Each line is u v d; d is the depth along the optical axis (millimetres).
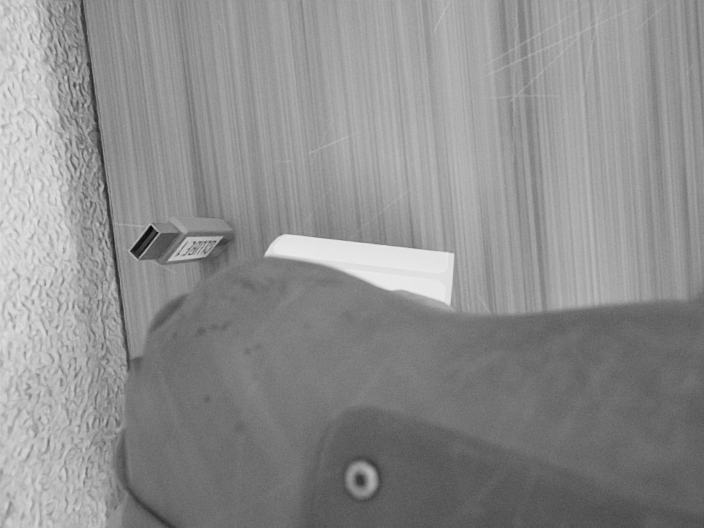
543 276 198
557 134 193
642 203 190
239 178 215
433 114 200
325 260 159
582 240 194
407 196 204
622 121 189
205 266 221
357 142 206
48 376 223
